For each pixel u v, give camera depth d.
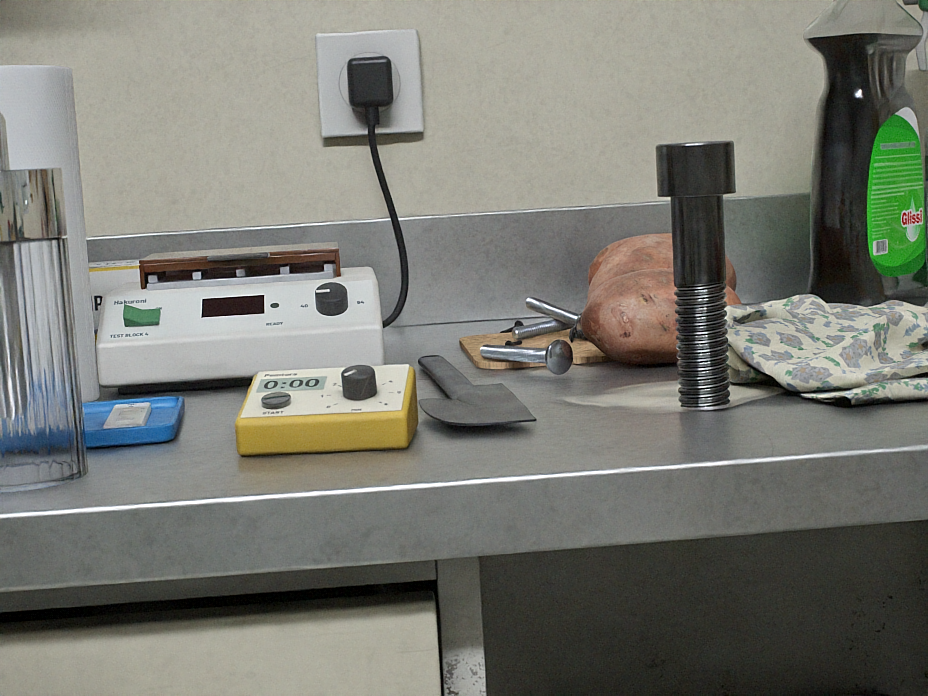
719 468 0.661
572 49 1.251
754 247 1.267
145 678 0.674
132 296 0.978
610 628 1.301
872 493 0.669
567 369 0.935
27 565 0.641
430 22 1.239
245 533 0.647
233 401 0.906
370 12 1.234
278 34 1.230
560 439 0.729
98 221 1.236
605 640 1.302
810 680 1.322
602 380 0.905
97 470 0.718
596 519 0.659
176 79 1.227
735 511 0.664
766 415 0.760
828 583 1.313
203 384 0.962
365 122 1.233
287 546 0.649
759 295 1.273
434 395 0.885
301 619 0.676
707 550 1.300
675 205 0.771
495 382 0.921
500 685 1.299
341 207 1.251
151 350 0.942
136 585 0.687
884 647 1.324
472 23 1.242
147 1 1.218
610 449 0.698
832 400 0.774
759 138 1.273
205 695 0.677
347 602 0.685
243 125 1.236
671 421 0.759
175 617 0.676
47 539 0.640
